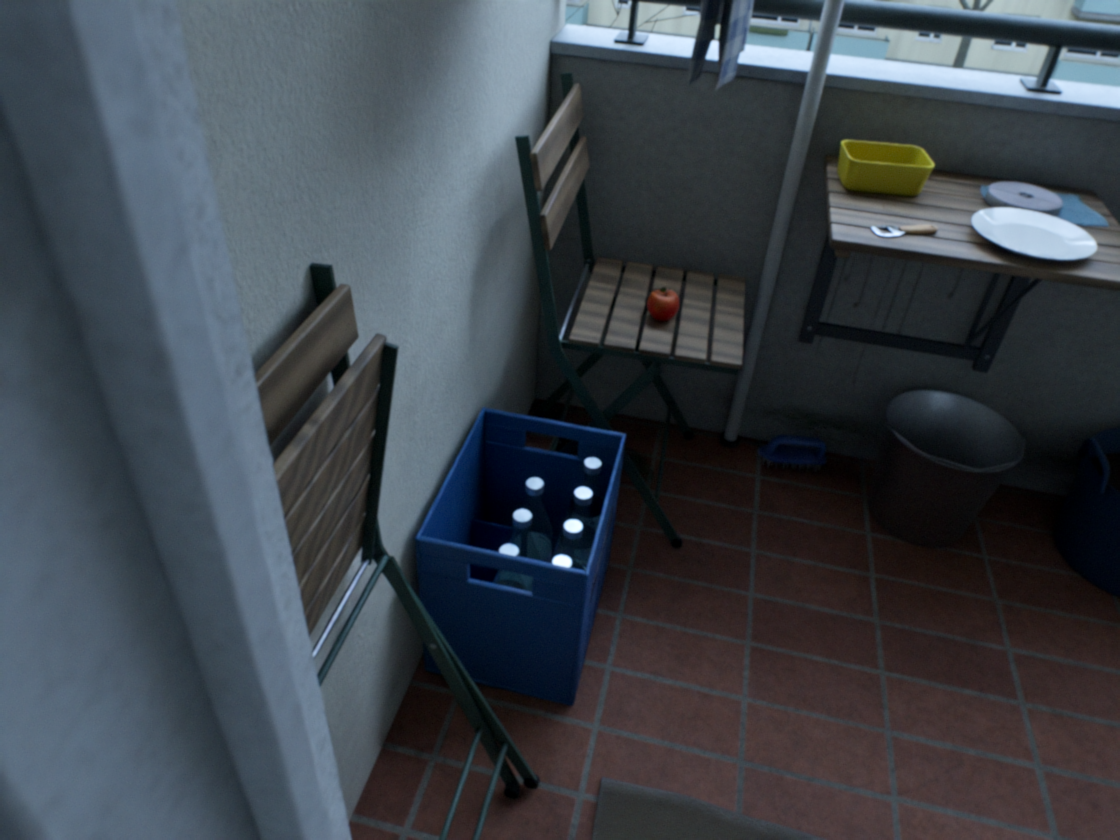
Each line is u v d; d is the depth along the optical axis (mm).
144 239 141
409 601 1081
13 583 150
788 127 1613
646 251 1838
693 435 2071
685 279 1774
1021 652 1591
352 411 787
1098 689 1533
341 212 857
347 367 876
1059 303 1696
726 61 873
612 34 1669
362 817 1269
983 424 1809
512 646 1377
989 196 1462
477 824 1151
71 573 164
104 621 177
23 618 154
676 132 1668
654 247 1828
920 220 1396
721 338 1549
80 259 143
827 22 1451
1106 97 1498
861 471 1996
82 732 177
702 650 1553
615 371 2049
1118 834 1315
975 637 1613
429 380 1253
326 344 795
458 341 1367
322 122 782
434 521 1341
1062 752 1425
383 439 897
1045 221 1387
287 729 239
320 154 790
